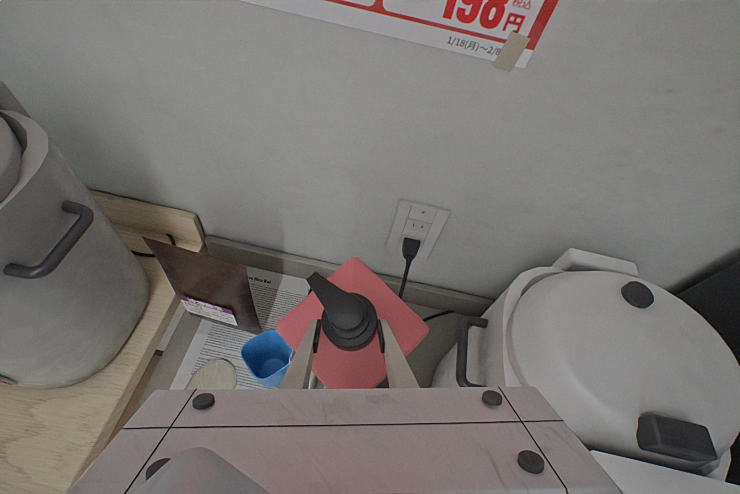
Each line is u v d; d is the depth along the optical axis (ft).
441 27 1.105
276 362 2.080
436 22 1.096
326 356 0.827
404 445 0.321
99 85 1.498
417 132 1.420
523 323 1.199
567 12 1.025
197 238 2.204
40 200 1.202
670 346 1.121
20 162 1.152
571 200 1.558
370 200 1.771
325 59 1.249
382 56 1.208
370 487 0.278
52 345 1.443
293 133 1.525
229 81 1.379
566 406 1.061
